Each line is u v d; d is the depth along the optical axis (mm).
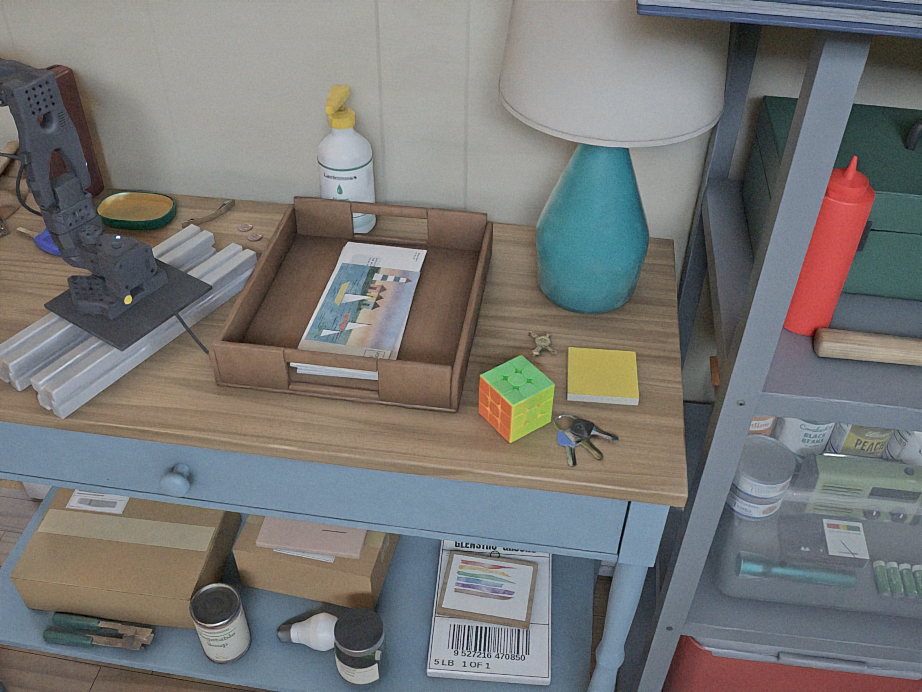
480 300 1068
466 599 1421
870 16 507
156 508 1474
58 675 1552
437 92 1136
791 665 1217
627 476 880
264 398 957
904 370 853
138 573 1377
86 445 979
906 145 924
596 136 853
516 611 1405
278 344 1015
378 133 1188
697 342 1339
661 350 1024
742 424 857
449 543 1518
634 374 977
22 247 1167
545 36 830
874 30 509
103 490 1030
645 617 1547
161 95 1197
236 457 951
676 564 1015
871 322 909
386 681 1346
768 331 779
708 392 1401
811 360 863
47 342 965
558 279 1047
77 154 953
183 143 1243
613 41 799
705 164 1115
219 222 1215
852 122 968
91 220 995
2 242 1176
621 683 1453
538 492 914
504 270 1137
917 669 1178
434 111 1154
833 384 837
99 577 1370
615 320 1064
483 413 933
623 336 1042
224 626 1300
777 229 711
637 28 790
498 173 1200
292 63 1139
